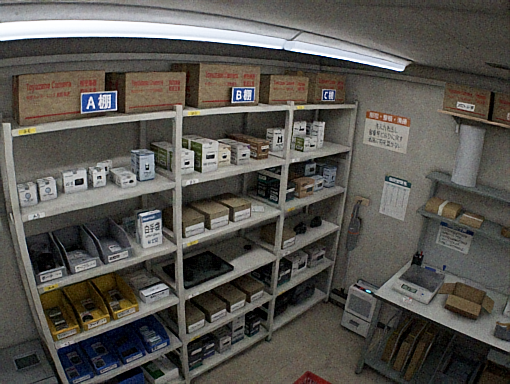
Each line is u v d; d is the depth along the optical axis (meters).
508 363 1.696
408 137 2.794
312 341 3.077
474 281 2.513
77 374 1.806
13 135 1.240
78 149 1.901
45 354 1.976
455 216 2.376
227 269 2.488
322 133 2.988
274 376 2.643
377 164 3.047
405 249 2.974
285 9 0.918
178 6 0.928
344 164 3.290
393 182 2.963
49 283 1.517
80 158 1.925
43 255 1.591
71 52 1.707
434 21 0.760
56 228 1.906
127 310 1.923
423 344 2.279
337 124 3.266
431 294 2.297
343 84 2.934
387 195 3.025
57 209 1.469
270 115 2.972
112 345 2.055
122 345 2.150
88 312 1.889
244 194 2.940
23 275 1.757
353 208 3.137
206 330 2.422
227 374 2.631
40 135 1.710
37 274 1.469
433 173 2.588
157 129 2.256
